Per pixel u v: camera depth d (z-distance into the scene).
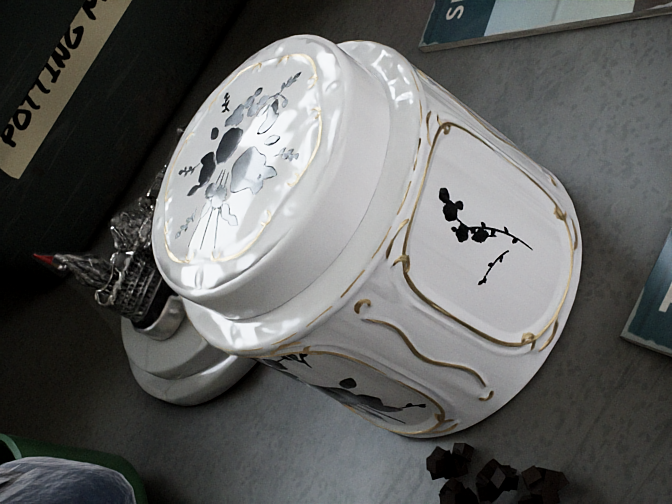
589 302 0.261
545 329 0.257
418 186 0.230
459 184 0.240
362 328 0.236
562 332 0.262
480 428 0.268
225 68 0.434
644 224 0.259
